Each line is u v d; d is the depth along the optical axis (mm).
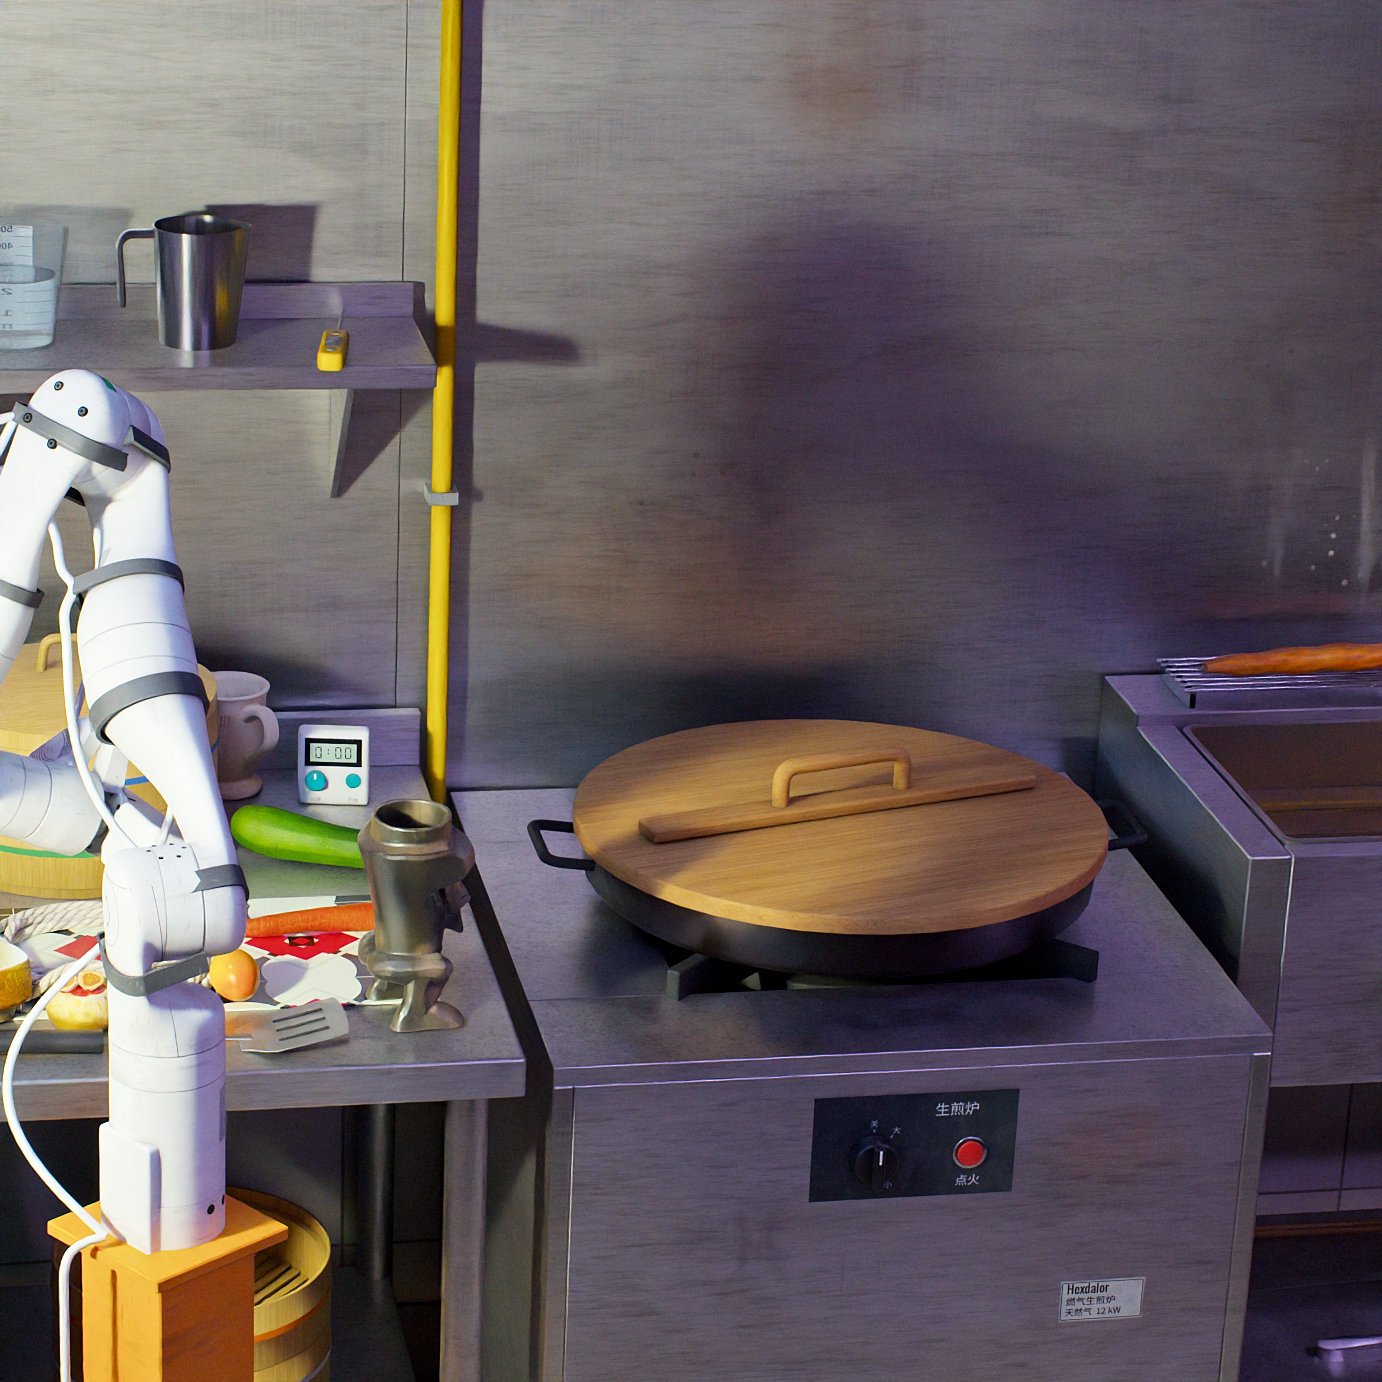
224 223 3827
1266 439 4210
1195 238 4112
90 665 3048
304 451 4005
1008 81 4012
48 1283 4287
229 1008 3512
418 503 4049
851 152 4006
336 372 3767
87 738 3240
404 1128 4305
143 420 3143
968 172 4038
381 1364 4093
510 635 4120
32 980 3539
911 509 4158
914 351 4096
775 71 3960
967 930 3658
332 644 4085
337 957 3630
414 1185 4332
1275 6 4039
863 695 4224
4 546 3108
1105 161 4063
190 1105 3010
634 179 3971
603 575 4117
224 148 3878
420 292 3969
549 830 3868
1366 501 4259
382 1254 4260
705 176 3985
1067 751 4296
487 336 4000
